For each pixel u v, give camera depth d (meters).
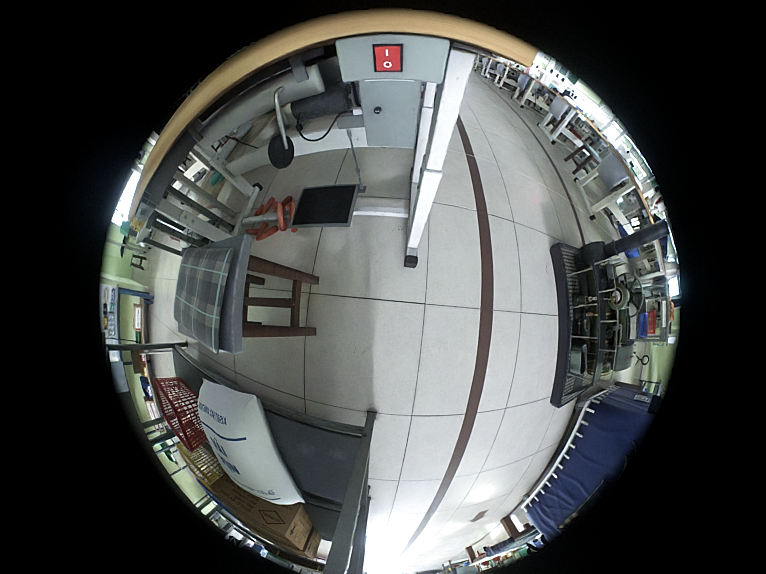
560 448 0.560
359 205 0.751
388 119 0.238
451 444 0.627
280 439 0.487
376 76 0.064
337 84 0.169
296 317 0.564
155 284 0.762
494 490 0.554
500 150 0.808
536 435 0.604
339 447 0.487
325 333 0.692
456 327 0.688
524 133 0.867
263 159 0.484
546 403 0.629
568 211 0.758
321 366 0.678
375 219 0.741
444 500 0.565
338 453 0.484
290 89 0.108
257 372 0.673
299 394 0.663
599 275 0.414
